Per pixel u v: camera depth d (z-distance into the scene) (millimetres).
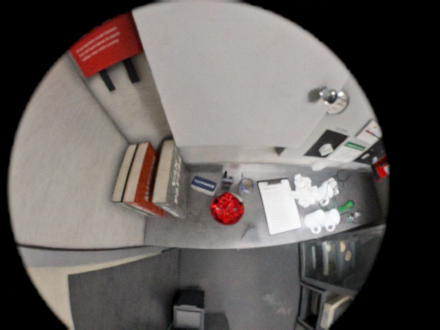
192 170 702
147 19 63
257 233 566
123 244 435
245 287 1132
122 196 369
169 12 58
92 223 296
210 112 216
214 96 183
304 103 161
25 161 102
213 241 574
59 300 119
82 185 267
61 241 183
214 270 1252
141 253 546
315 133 285
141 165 411
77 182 250
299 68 106
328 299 573
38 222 131
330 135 271
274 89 154
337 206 544
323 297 603
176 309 791
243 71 136
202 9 56
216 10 57
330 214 504
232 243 561
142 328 397
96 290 247
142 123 398
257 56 110
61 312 105
